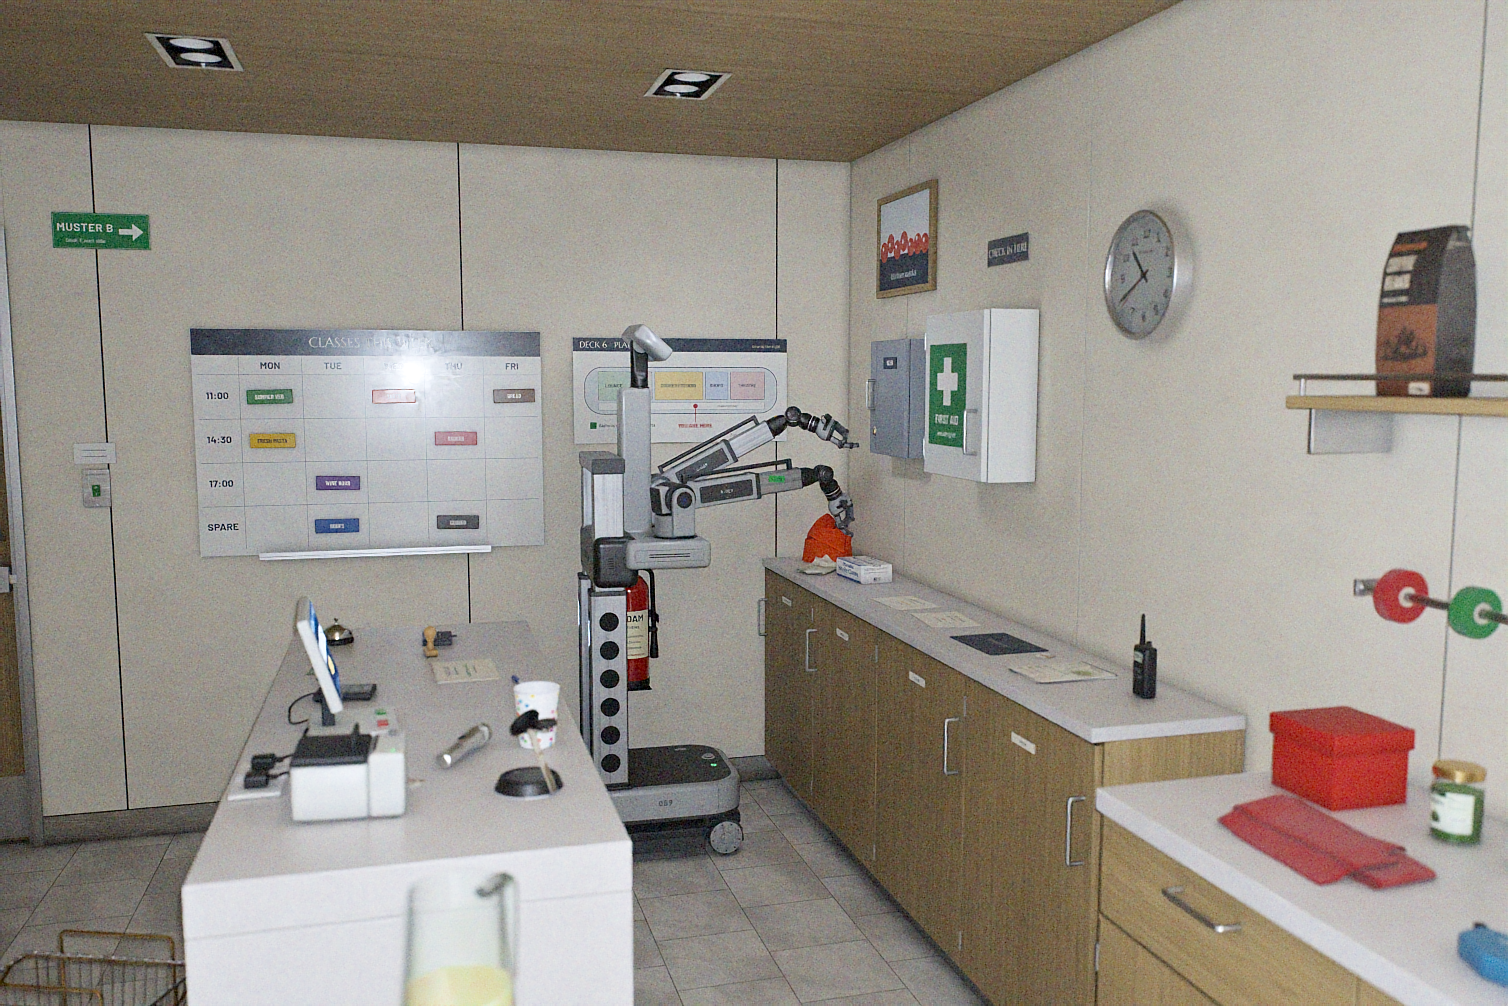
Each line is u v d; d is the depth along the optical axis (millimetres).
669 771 4290
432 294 4459
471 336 4498
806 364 4869
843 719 4010
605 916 1902
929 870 3362
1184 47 2749
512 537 4614
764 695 4967
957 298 3922
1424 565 2137
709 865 4129
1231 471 2633
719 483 4119
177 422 4276
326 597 4470
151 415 4251
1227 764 2605
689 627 4852
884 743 3661
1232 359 2620
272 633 4433
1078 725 2559
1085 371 3191
